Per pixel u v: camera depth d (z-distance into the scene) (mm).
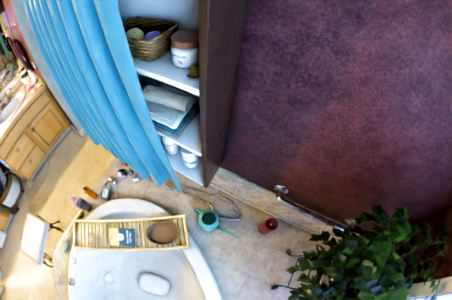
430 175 364
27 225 898
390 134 391
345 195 690
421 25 166
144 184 1243
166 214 1110
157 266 1307
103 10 203
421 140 330
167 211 1160
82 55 321
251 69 492
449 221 326
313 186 758
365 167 526
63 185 1609
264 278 975
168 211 1165
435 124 272
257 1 335
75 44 290
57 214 1431
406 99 299
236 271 995
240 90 569
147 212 1104
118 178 1245
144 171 841
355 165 546
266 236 1121
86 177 1700
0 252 902
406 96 295
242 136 740
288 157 699
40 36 334
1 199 1048
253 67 484
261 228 1090
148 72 426
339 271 452
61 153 1805
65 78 466
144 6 449
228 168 1004
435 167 335
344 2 245
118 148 720
